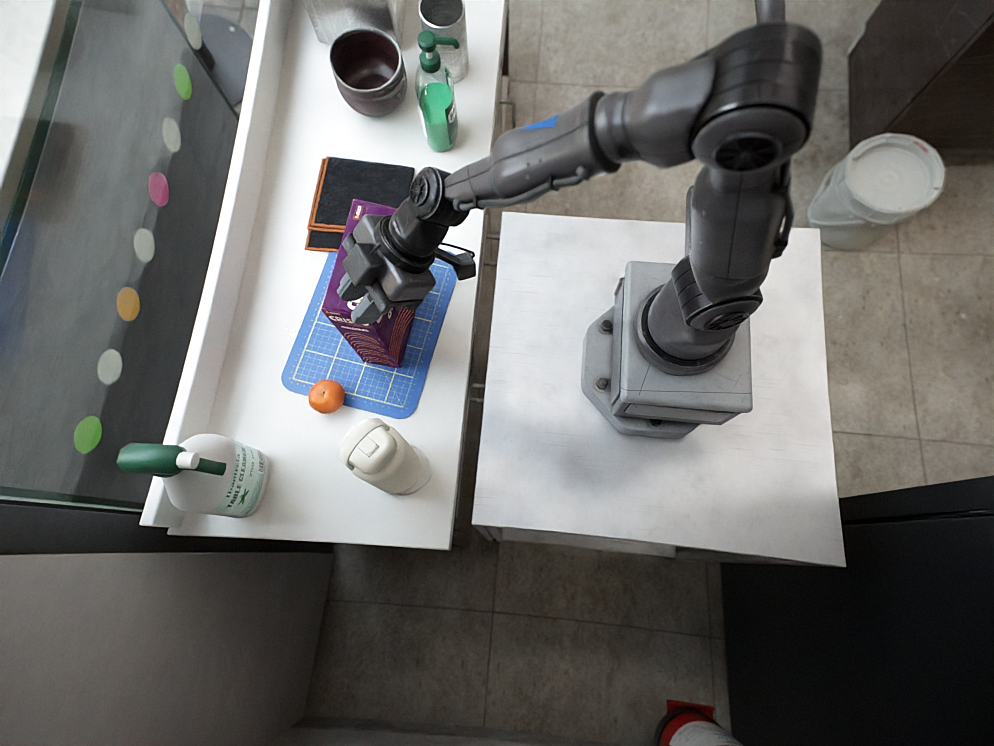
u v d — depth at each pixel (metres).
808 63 0.393
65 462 1.249
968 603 0.860
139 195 1.398
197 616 1.045
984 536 0.837
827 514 0.939
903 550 0.983
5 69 1.140
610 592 1.741
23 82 1.134
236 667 1.218
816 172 2.129
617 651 1.700
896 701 0.997
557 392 0.993
